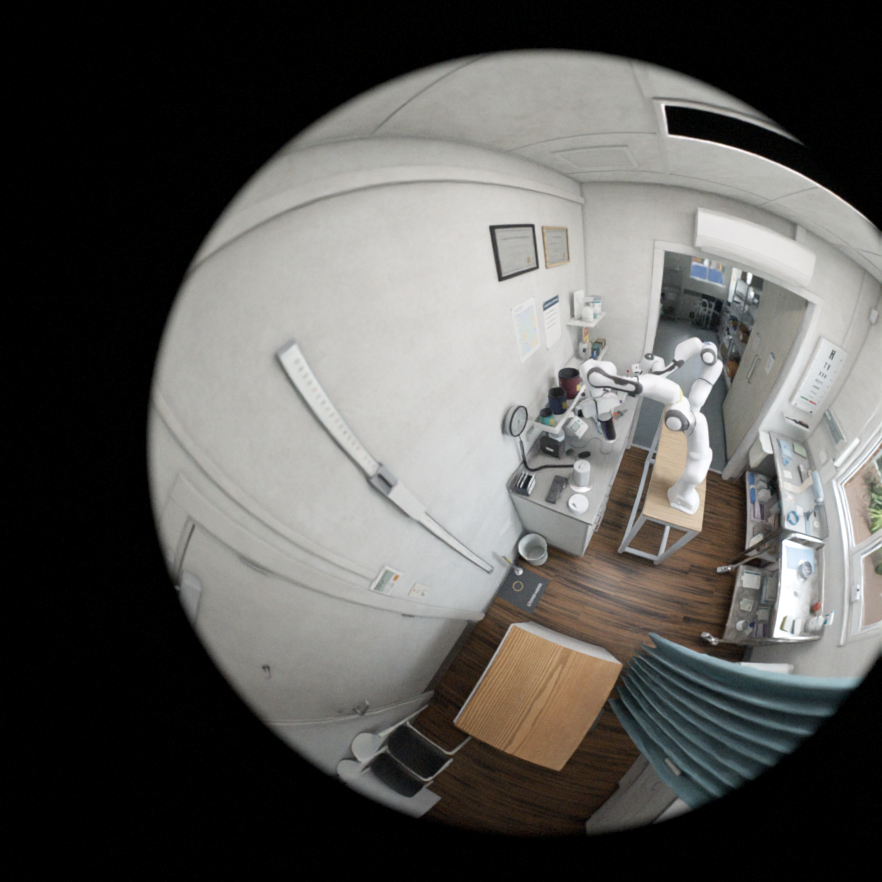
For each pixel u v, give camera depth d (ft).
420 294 1.755
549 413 4.347
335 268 0.945
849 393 2.427
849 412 2.448
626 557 6.169
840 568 1.716
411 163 0.815
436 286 1.868
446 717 3.058
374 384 1.692
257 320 0.579
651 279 4.313
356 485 1.746
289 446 1.078
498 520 4.713
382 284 1.373
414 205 1.164
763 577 4.002
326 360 1.210
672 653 2.707
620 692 2.933
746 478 6.182
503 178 1.639
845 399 2.604
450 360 2.437
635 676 3.051
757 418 5.691
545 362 4.565
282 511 1.044
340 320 1.192
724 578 5.079
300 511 1.209
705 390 4.359
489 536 4.536
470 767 1.796
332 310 1.094
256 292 0.479
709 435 8.817
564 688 2.424
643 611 5.031
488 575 5.004
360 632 1.799
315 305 0.951
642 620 4.863
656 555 6.054
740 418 6.946
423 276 1.685
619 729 2.711
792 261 1.794
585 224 3.913
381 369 1.709
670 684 1.952
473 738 2.636
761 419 5.148
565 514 4.265
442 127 0.588
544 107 0.517
